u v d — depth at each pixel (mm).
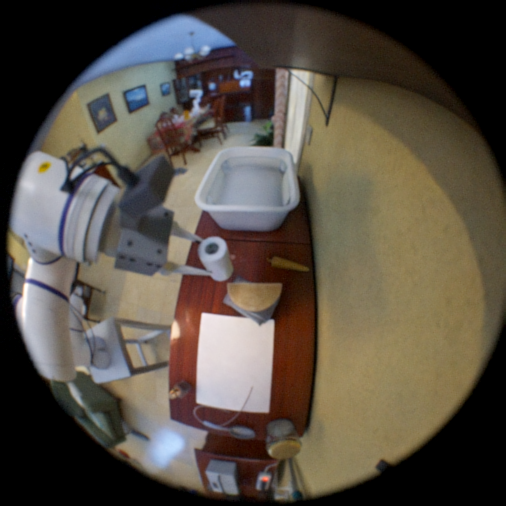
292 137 1310
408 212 126
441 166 60
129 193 81
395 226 152
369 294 203
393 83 54
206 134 2705
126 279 1333
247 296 367
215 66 1917
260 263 492
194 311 418
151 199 89
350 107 196
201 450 235
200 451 225
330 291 361
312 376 359
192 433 613
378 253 190
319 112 378
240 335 389
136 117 1719
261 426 247
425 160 80
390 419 55
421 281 103
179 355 350
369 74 69
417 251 113
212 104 3131
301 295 443
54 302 57
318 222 489
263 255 505
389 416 61
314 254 520
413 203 115
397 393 76
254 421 257
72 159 896
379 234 188
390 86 68
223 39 828
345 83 169
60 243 55
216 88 2634
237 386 316
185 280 463
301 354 362
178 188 2001
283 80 901
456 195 50
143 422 541
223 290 451
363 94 136
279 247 519
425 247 101
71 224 61
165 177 97
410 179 112
